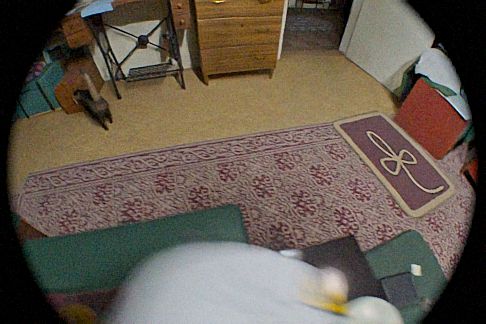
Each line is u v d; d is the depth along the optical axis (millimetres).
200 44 1525
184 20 1344
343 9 3721
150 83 1883
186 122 1551
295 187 1214
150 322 51
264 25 1515
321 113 1652
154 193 1170
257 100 1737
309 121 1587
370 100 1802
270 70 1880
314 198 1172
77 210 1086
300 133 1494
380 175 1273
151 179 1227
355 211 1125
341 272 396
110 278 527
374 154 1381
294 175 1267
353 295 369
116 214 1084
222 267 64
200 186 1205
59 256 550
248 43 1605
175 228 626
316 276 71
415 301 477
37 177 1211
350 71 2124
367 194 1193
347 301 363
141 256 569
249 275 61
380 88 1945
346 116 1641
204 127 1521
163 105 1675
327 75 2040
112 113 1613
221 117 1593
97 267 541
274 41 1637
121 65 1869
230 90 1820
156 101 1708
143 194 1164
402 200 1163
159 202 1137
